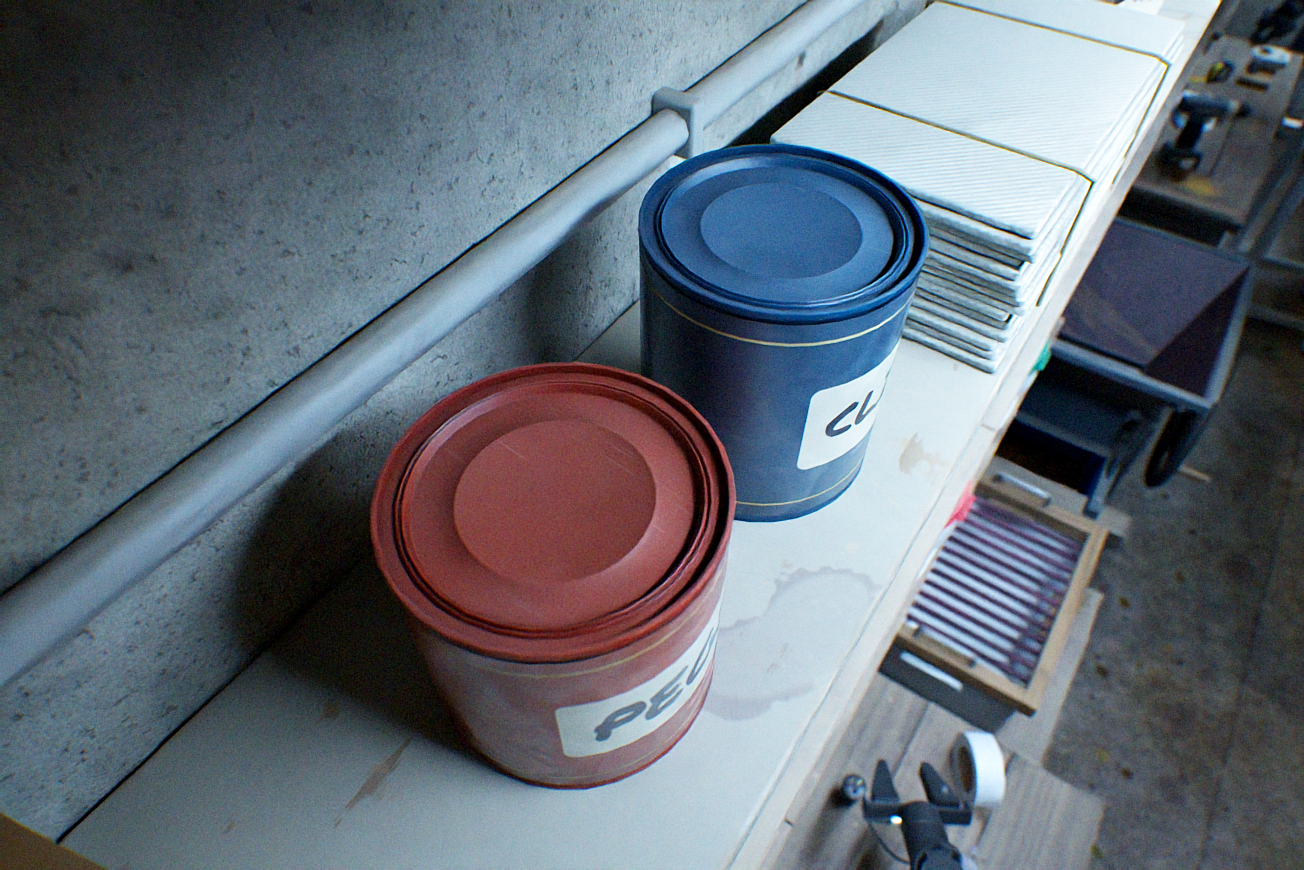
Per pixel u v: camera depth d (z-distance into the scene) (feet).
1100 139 1.717
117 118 0.818
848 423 1.343
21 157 0.764
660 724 1.119
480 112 1.234
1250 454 9.754
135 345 0.937
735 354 1.196
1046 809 4.658
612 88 1.485
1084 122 1.759
